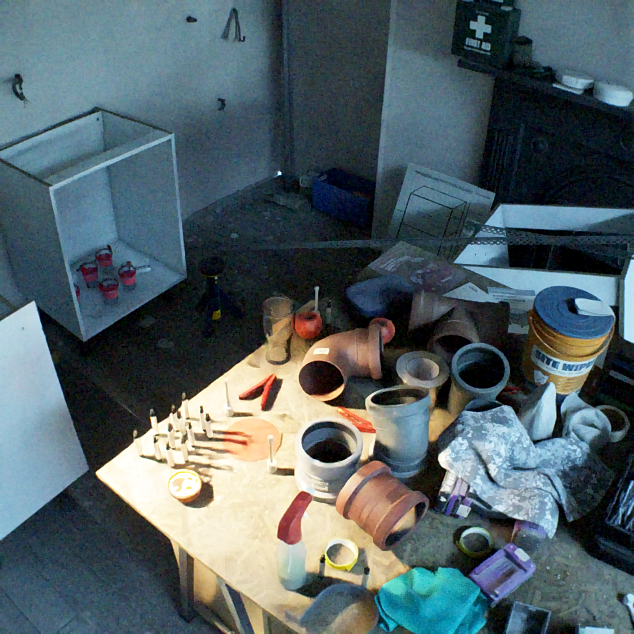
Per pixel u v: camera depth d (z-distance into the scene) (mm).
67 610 1750
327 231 3567
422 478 1325
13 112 2379
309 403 1488
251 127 3676
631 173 2306
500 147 2576
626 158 2253
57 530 1980
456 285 1888
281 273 3233
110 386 2543
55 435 1829
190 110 3221
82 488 2131
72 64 2512
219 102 3365
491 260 2425
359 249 3434
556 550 1180
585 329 1368
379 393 1342
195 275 3185
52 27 2343
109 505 2085
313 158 3853
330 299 1807
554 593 1102
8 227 2502
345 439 1304
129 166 2745
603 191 2422
